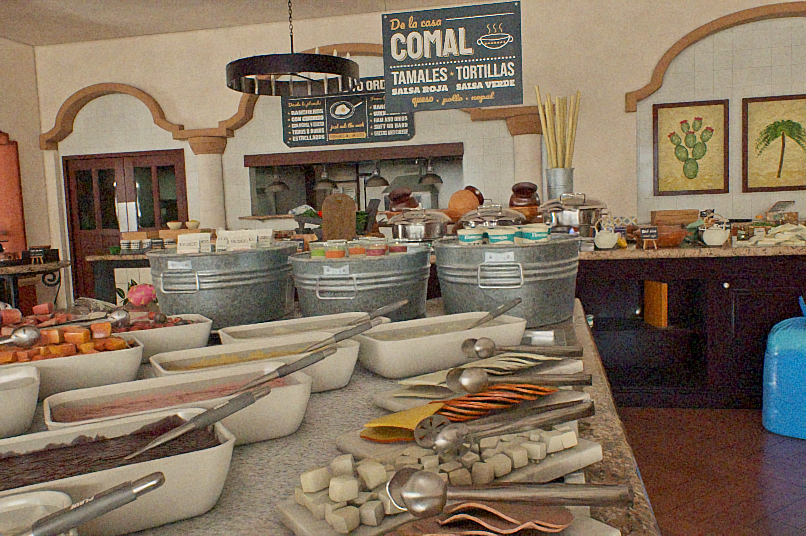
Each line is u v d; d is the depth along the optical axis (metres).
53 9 7.626
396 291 1.729
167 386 0.987
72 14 7.840
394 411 1.003
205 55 8.719
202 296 1.732
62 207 9.438
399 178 11.571
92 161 9.315
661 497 2.759
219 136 8.694
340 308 1.690
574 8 7.775
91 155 9.272
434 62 4.881
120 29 8.542
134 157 9.184
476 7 4.787
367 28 8.271
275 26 8.498
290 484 0.767
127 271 5.577
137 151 9.129
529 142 7.913
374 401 1.057
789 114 7.506
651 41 7.645
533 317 1.594
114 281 5.608
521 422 0.721
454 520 0.535
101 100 9.181
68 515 0.508
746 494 2.755
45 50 9.167
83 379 1.181
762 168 7.611
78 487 0.617
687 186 7.786
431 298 4.634
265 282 1.831
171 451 0.729
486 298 1.587
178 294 1.736
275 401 0.899
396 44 4.923
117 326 1.437
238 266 1.758
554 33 7.844
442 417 0.733
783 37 7.466
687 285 4.296
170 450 0.732
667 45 7.616
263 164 8.772
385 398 1.028
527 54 7.926
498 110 7.920
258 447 0.892
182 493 0.670
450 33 4.839
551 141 4.735
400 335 1.372
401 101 4.955
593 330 3.989
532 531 0.538
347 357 1.150
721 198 7.746
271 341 1.252
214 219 8.817
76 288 9.525
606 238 3.913
